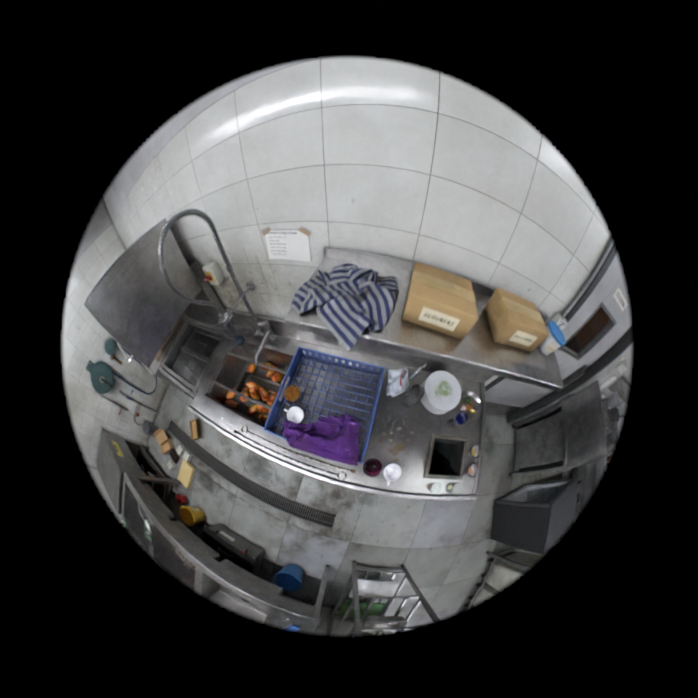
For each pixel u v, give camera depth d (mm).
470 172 255
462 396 953
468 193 309
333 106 183
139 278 431
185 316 1361
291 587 557
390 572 710
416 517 1143
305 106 181
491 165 205
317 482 1382
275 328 1138
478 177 255
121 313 370
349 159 331
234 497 1205
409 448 821
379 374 1034
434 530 1028
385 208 441
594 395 428
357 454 744
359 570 746
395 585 581
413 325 461
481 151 186
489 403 1431
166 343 1167
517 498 928
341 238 569
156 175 260
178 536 385
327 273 569
